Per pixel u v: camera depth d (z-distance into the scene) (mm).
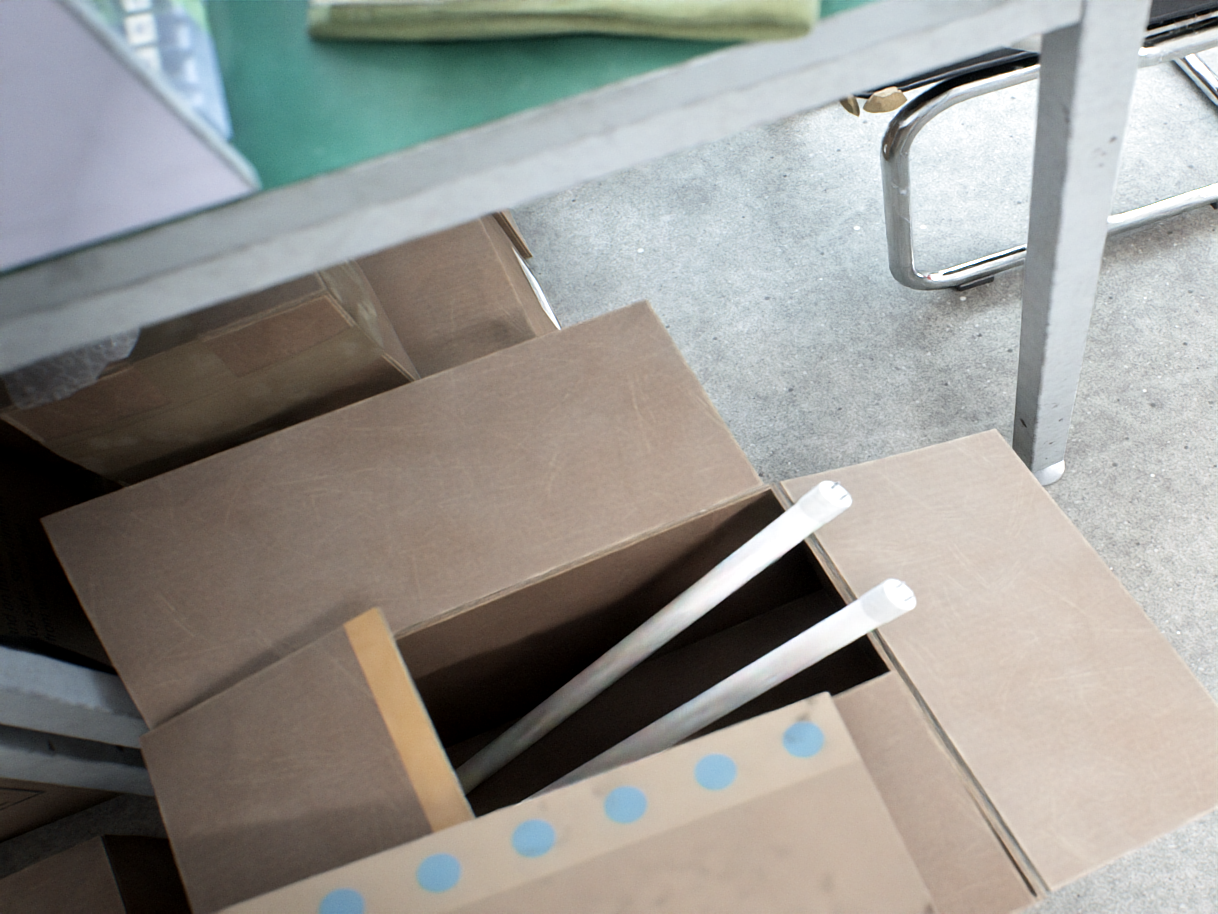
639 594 1002
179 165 449
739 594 1112
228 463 866
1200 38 1081
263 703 799
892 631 850
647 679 1163
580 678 973
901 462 959
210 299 516
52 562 1145
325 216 500
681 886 686
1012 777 802
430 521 870
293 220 495
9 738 819
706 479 902
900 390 1331
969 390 1329
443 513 872
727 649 1177
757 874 689
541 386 902
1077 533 961
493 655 980
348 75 509
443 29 511
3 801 1019
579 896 683
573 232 1453
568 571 882
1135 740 849
